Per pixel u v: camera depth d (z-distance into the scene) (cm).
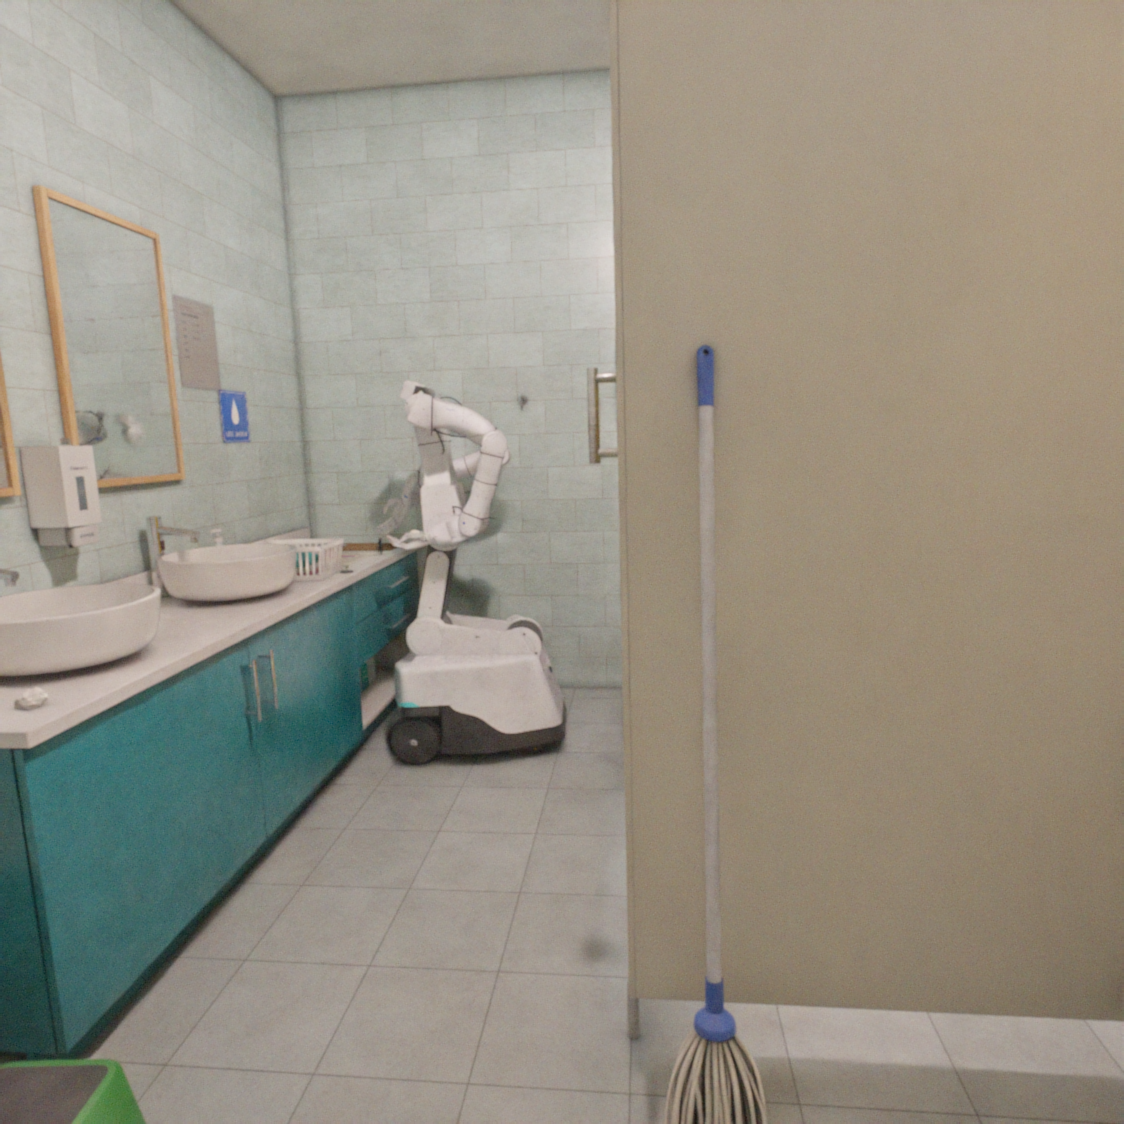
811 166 119.2
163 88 255.9
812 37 116.3
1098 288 117.6
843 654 130.5
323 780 265.3
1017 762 130.3
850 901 137.4
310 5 265.5
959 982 137.6
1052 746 129.3
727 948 141.3
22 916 134.4
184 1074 145.4
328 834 233.1
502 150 328.0
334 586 255.0
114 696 149.1
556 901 195.9
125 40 237.3
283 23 276.3
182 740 173.9
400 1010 160.0
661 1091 138.3
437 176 332.5
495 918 189.7
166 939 167.1
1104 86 113.3
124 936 153.8
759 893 139.0
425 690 273.7
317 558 277.5
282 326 338.0
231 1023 157.9
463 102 326.6
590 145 324.0
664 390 126.8
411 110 329.4
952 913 135.7
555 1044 149.8
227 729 192.6
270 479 325.1
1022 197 116.7
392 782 267.3
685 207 122.0
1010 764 130.5
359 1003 162.4
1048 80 113.9
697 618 132.2
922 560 126.7
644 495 129.9
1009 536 124.7
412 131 330.7
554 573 354.7
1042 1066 141.1
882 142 117.6
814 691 132.1
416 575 352.8
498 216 332.4
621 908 192.1
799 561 128.9
